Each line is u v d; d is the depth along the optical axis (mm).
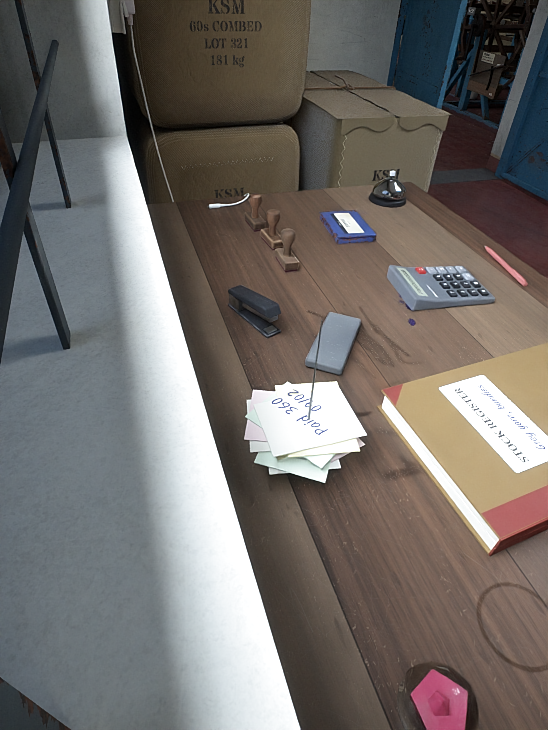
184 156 1668
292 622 373
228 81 1563
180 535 226
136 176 576
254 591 207
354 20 2420
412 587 398
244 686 179
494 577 407
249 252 830
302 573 404
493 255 850
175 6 1378
